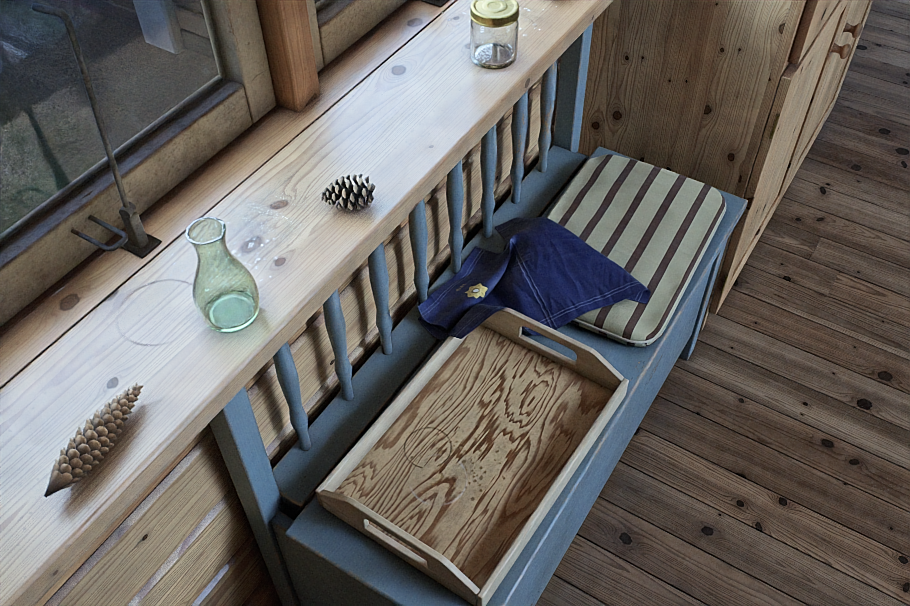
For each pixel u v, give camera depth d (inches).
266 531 48.81
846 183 91.19
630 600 62.25
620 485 68.30
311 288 33.76
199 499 45.41
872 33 109.63
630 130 67.93
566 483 48.28
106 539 40.43
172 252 35.14
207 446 44.05
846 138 96.04
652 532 65.66
